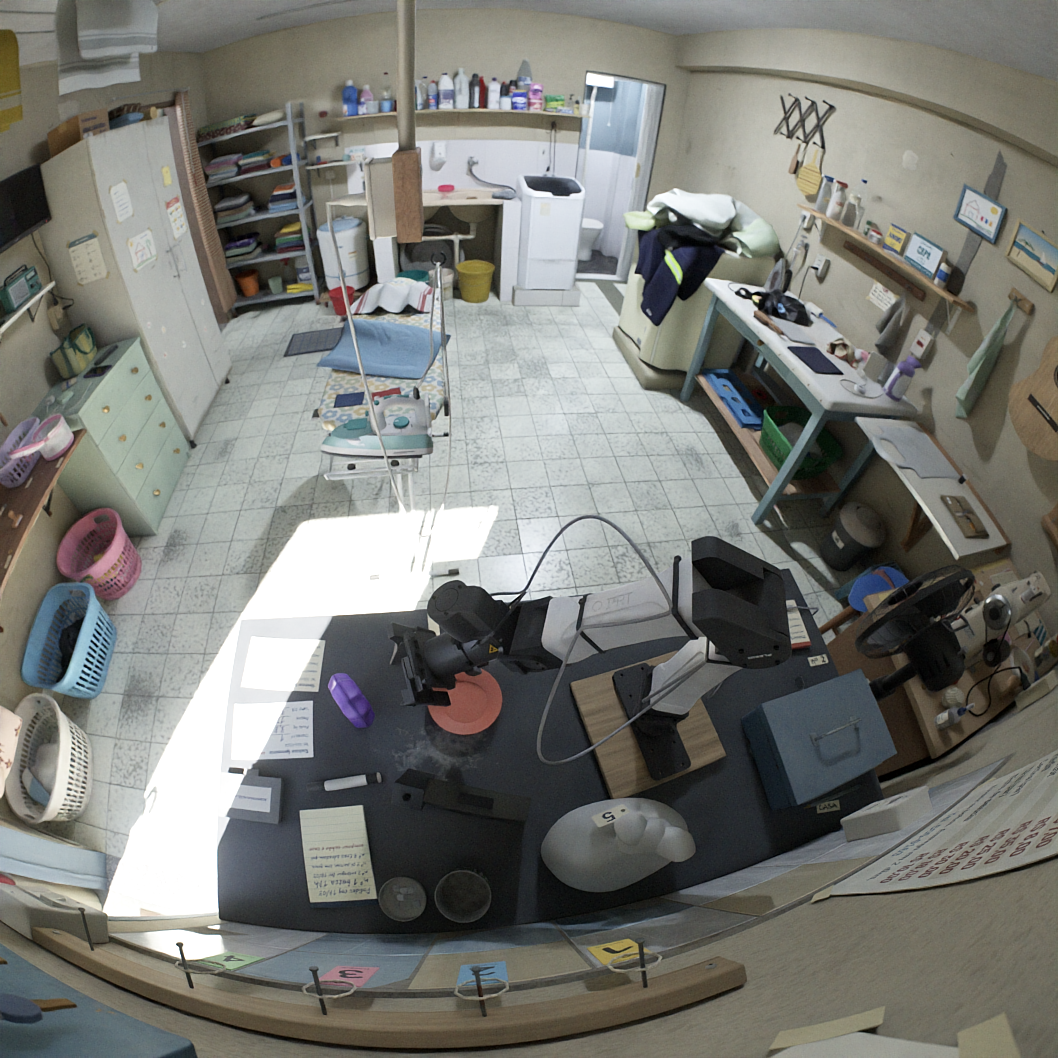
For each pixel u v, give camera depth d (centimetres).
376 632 80.6
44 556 143.7
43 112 69.6
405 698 54.1
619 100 343.1
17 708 105.1
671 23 192.3
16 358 117.4
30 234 103.4
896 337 165.3
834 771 58.1
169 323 193.7
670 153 318.7
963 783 38.8
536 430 255.8
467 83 251.2
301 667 74.9
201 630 166.4
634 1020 16.7
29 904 13.0
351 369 132.7
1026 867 10.0
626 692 73.5
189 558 188.4
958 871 16.3
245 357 302.2
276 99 236.3
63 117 85.5
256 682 71.8
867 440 196.8
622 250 398.7
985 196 86.7
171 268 186.6
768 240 214.3
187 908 97.4
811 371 164.7
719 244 235.2
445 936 46.5
